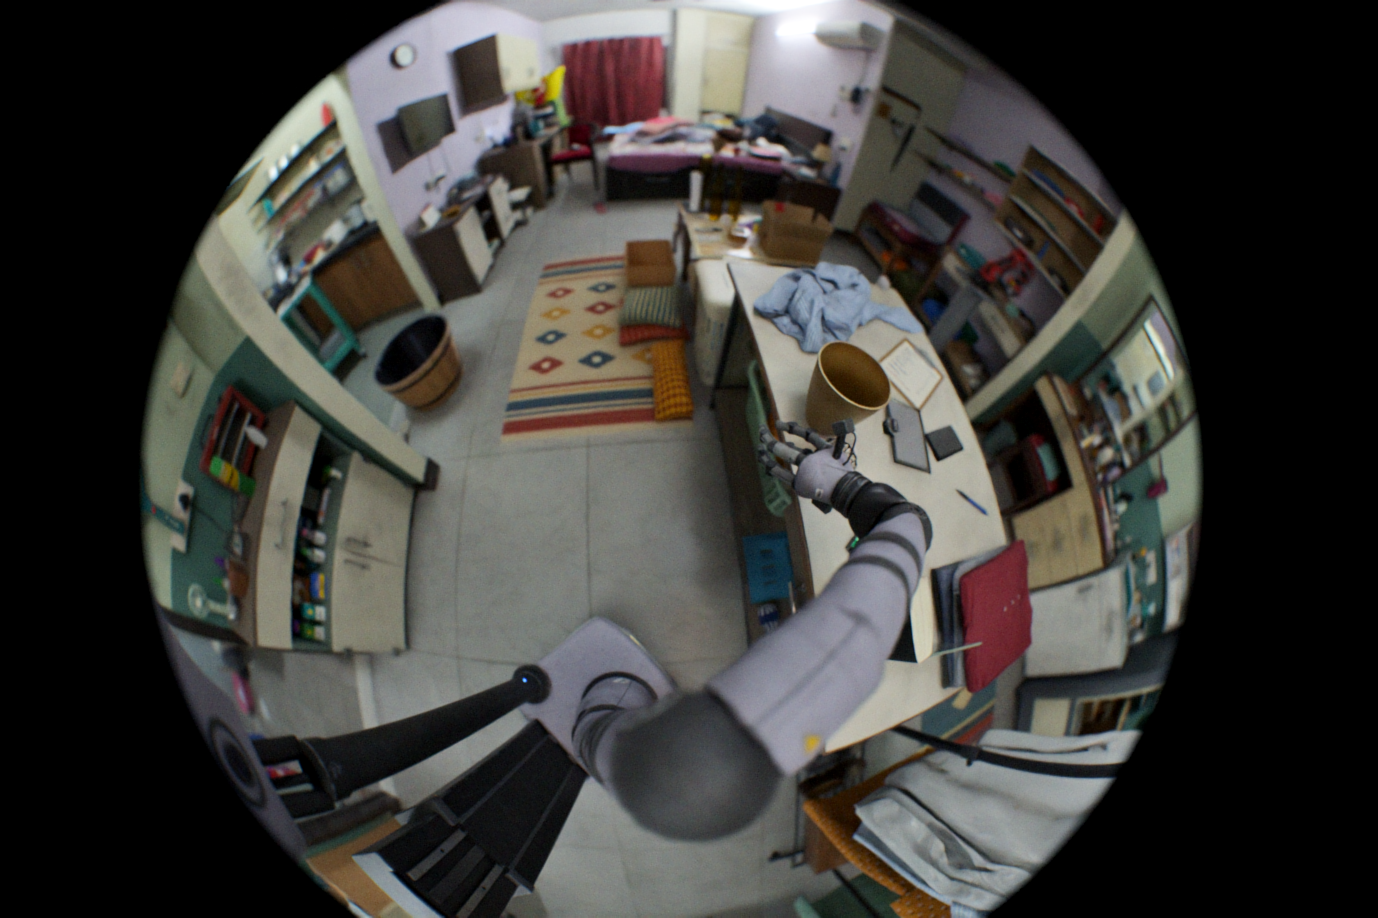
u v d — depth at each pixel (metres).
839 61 0.786
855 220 2.105
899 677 0.453
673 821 0.099
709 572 1.245
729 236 1.313
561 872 0.691
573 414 1.470
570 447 1.414
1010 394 1.158
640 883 0.695
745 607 1.063
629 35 1.467
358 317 1.599
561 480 1.359
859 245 2.305
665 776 0.111
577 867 0.717
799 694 0.139
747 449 1.255
